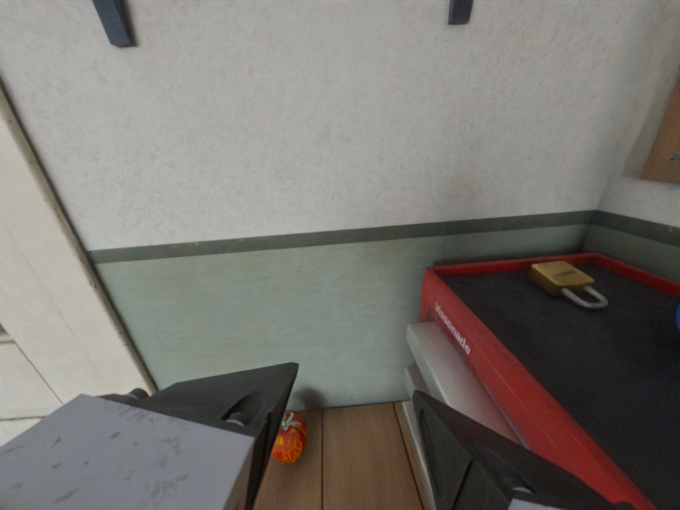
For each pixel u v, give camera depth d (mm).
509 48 225
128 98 226
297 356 363
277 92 230
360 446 353
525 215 292
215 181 259
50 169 246
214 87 226
